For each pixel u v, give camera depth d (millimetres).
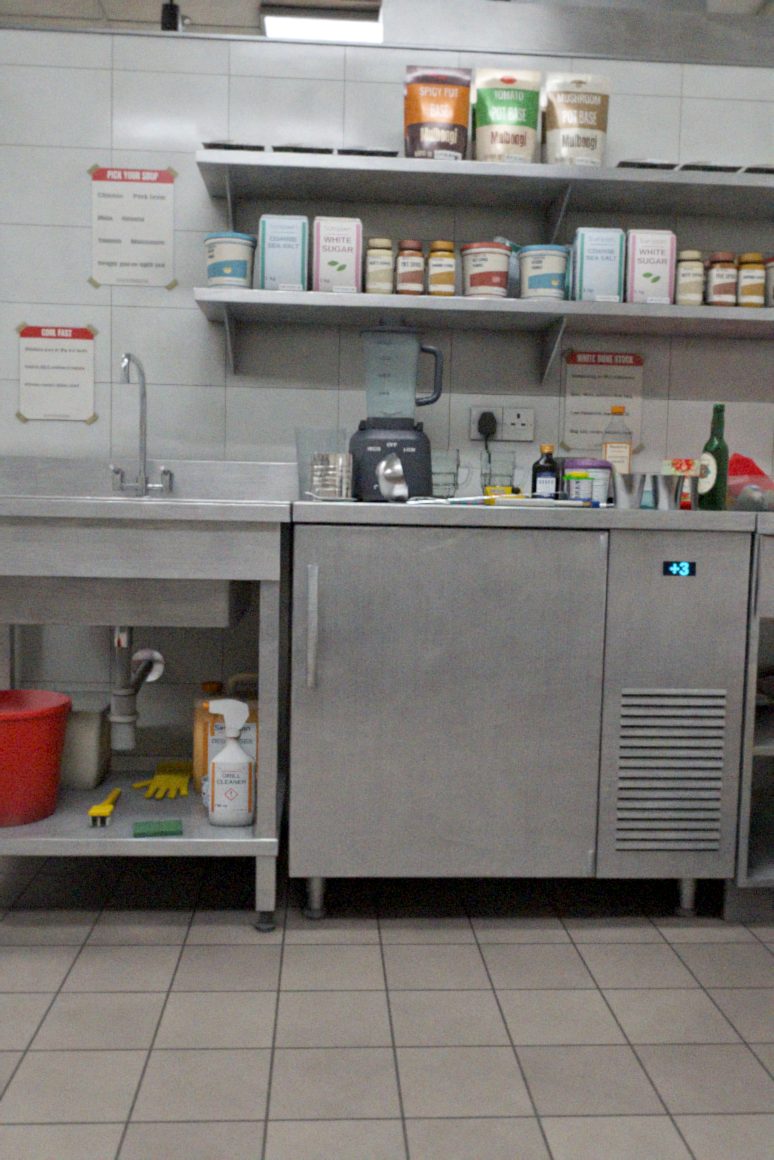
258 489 2740
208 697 2464
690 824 2192
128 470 2716
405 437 2382
